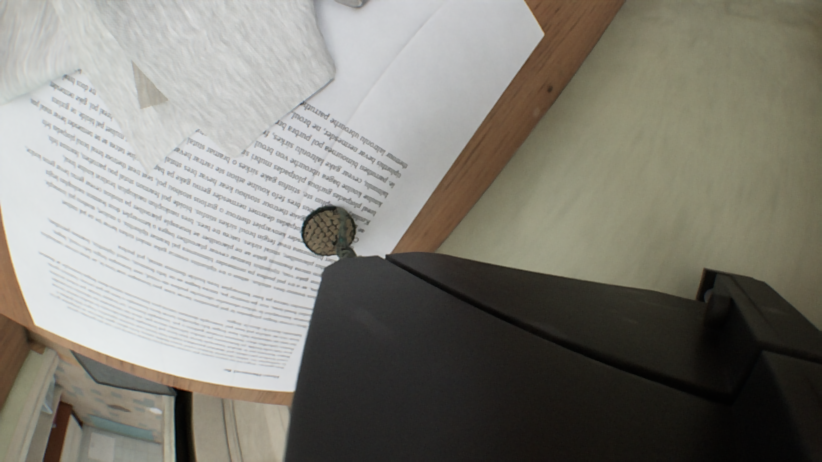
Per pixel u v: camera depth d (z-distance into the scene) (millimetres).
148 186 55
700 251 58
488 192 143
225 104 58
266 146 77
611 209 93
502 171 142
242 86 58
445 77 97
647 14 104
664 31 92
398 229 125
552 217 112
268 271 99
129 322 63
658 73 92
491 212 136
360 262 57
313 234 101
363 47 76
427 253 69
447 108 105
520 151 140
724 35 55
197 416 491
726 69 57
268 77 61
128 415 664
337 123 86
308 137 83
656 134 87
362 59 78
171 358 85
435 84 96
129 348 65
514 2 89
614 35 122
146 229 59
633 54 107
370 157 100
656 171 83
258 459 382
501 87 112
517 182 133
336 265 53
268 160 79
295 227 97
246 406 522
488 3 85
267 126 72
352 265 54
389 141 100
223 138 65
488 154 131
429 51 88
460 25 86
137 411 718
